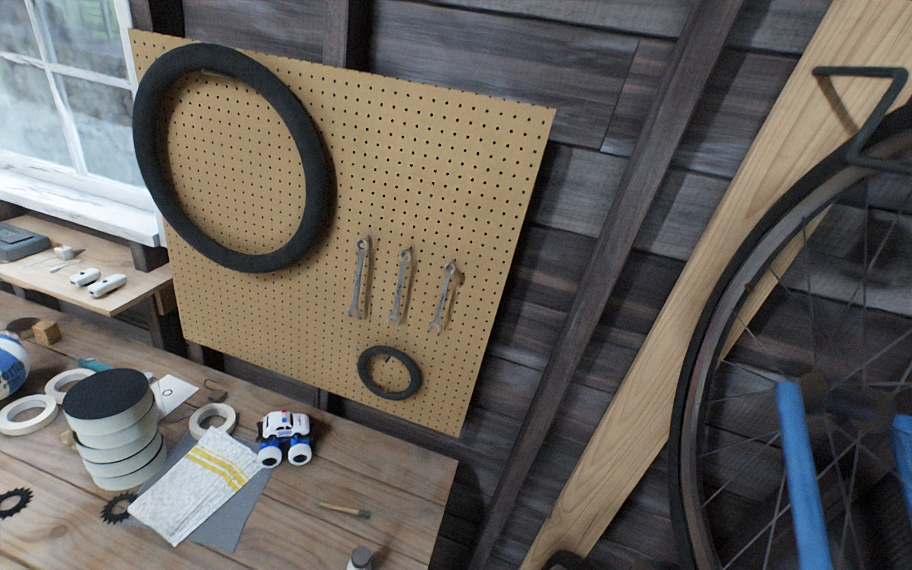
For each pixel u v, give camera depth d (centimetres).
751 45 68.7
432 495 111.7
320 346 116.9
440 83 86.6
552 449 122.7
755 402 96.5
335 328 112.0
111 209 127.4
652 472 115.0
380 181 88.6
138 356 139.1
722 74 71.6
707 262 75.0
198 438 115.2
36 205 126.6
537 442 110.3
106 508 97.2
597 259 84.2
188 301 125.9
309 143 83.6
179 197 108.1
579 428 116.2
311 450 118.2
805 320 85.3
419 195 87.3
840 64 58.1
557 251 94.9
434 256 92.8
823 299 82.7
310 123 83.7
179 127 98.2
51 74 117.6
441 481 115.6
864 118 59.8
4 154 138.4
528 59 79.6
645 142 72.2
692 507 64.9
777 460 101.5
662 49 72.5
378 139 84.5
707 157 77.7
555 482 128.6
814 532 38.1
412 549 99.2
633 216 77.4
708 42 62.9
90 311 165.0
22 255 125.3
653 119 71.3
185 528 95.2
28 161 136.4
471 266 91.0
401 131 82.3
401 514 106.1
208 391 130.8
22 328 138.0
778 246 64.3
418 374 106.2
